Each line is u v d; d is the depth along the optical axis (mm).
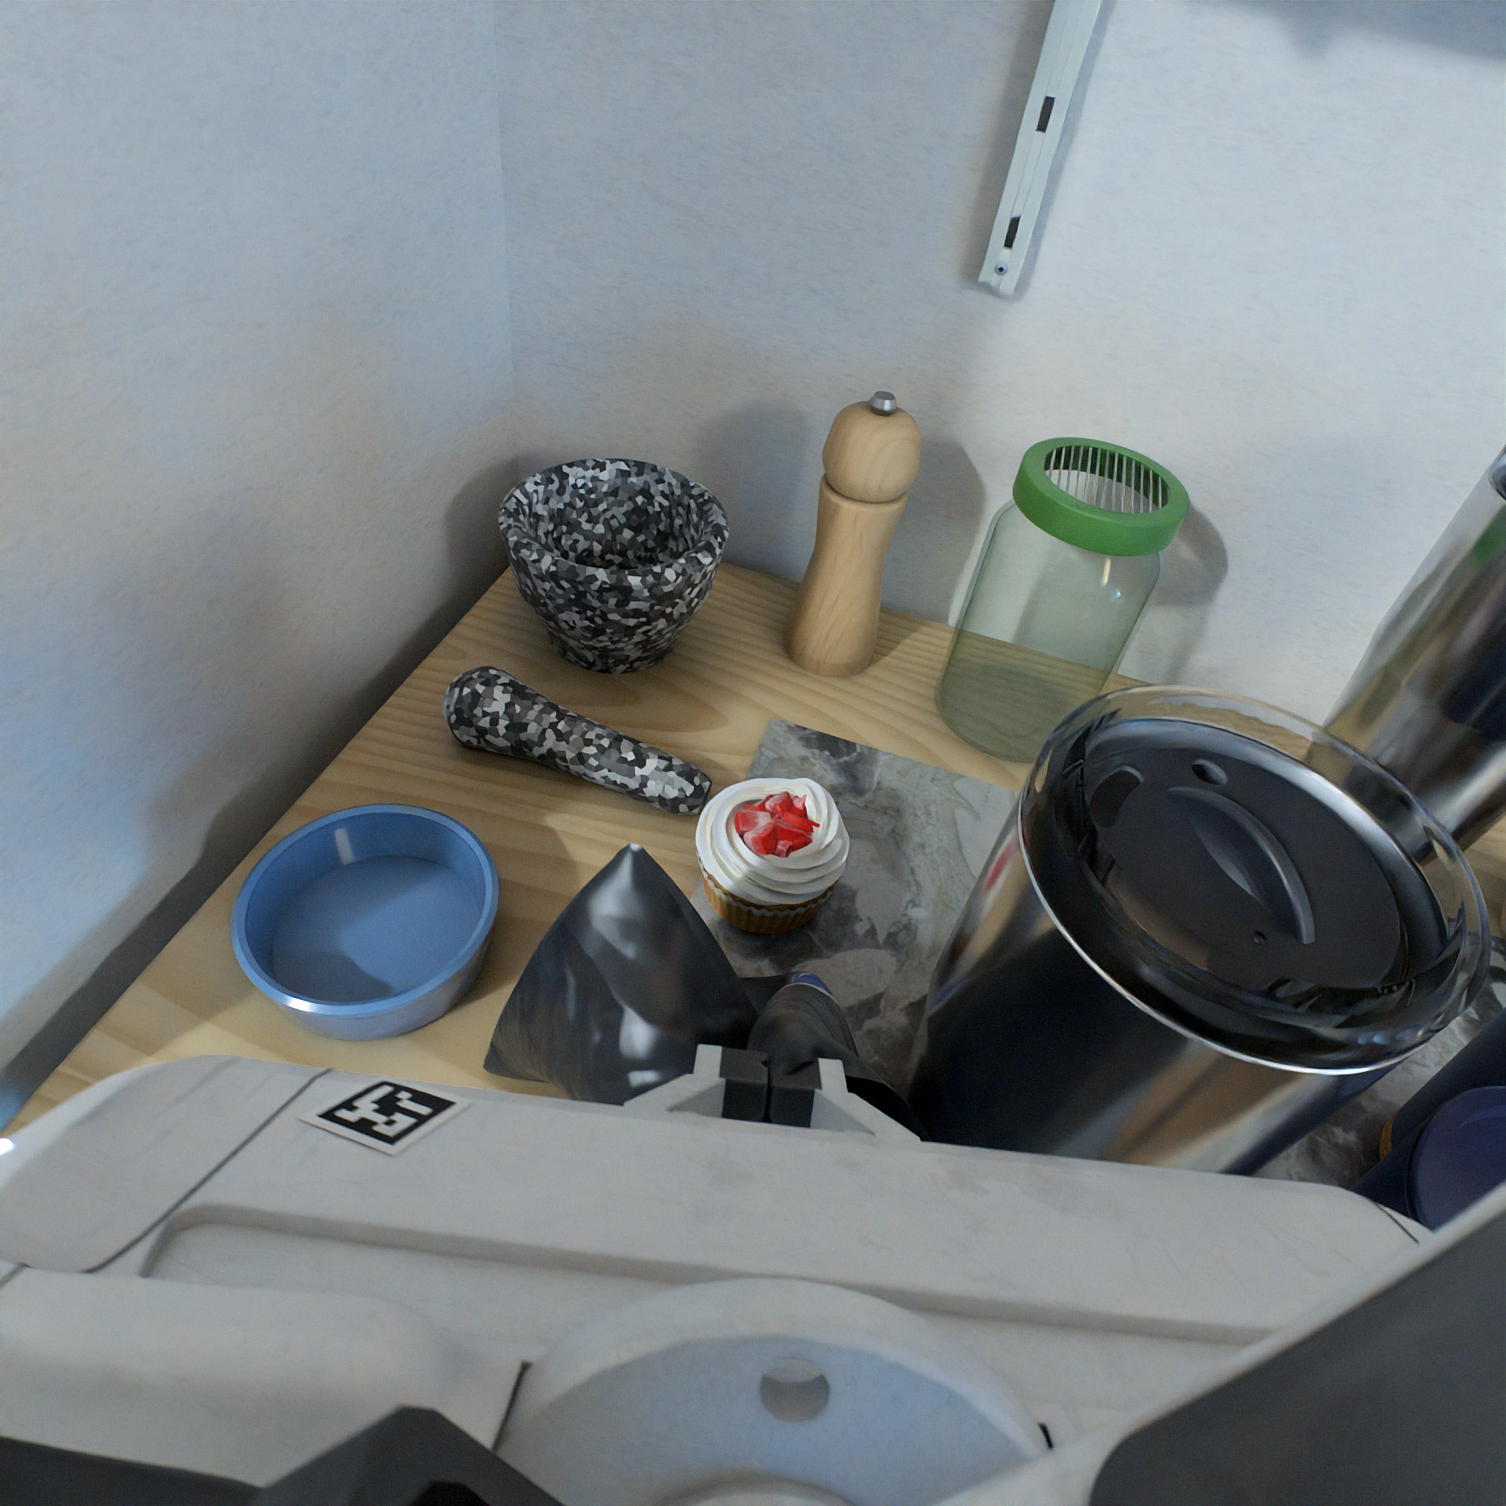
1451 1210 234
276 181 365
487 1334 101
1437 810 417
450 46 439
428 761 467
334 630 493
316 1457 51
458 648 528
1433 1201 235
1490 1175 248
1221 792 221
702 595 503
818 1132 148
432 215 466
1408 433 462
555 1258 113
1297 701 578
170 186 321
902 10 412
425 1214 116
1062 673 576
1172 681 596
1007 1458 86
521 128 494
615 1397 86
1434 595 390
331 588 479
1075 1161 147
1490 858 506
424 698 498
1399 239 412
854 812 473
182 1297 84
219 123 332
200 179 331
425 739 477
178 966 375
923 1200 131
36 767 339
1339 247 421
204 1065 143
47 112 273
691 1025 288
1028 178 430
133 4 287
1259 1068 175
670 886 296
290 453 420
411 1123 135
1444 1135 249
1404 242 412
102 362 317
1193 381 477
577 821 452
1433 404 450
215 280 351
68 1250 98
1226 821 203
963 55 417
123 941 409
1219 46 388
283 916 389
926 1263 118
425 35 420
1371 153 396
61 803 355
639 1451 86
